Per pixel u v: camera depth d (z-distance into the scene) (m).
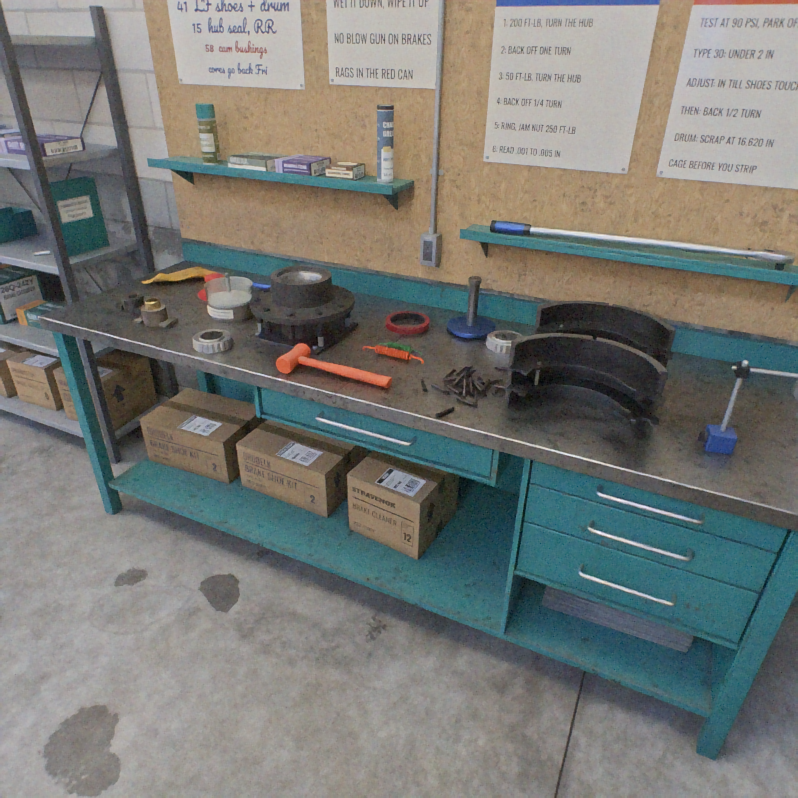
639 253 1.731
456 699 1.857
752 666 1.511
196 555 2.363
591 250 1.787
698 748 1.714
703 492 1.332
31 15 2.473
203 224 2.545
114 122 2.473
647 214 1.796
